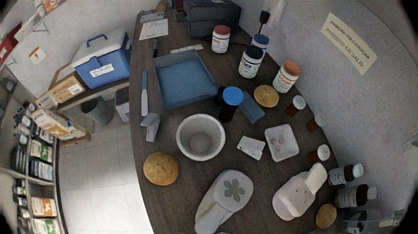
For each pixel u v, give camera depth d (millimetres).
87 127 1036
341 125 260
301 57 352
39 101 688
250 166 283
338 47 210
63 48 620
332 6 168
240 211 232
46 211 439
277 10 326
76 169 968
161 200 239
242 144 275
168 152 294
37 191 532
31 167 507
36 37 371
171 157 265
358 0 82
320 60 285
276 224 210
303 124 340
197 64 422
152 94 372
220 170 278
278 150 295
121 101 1065
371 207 106
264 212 228
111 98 1320
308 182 220
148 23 620
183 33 549
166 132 318
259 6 430
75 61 518
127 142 1185
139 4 682
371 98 152
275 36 428
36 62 507
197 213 221
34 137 706
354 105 208
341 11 152
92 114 955
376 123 143
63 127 891
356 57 168
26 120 560
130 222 810
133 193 953
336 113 274
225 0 484
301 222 203
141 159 281
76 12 481
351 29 150
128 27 797
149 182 257
